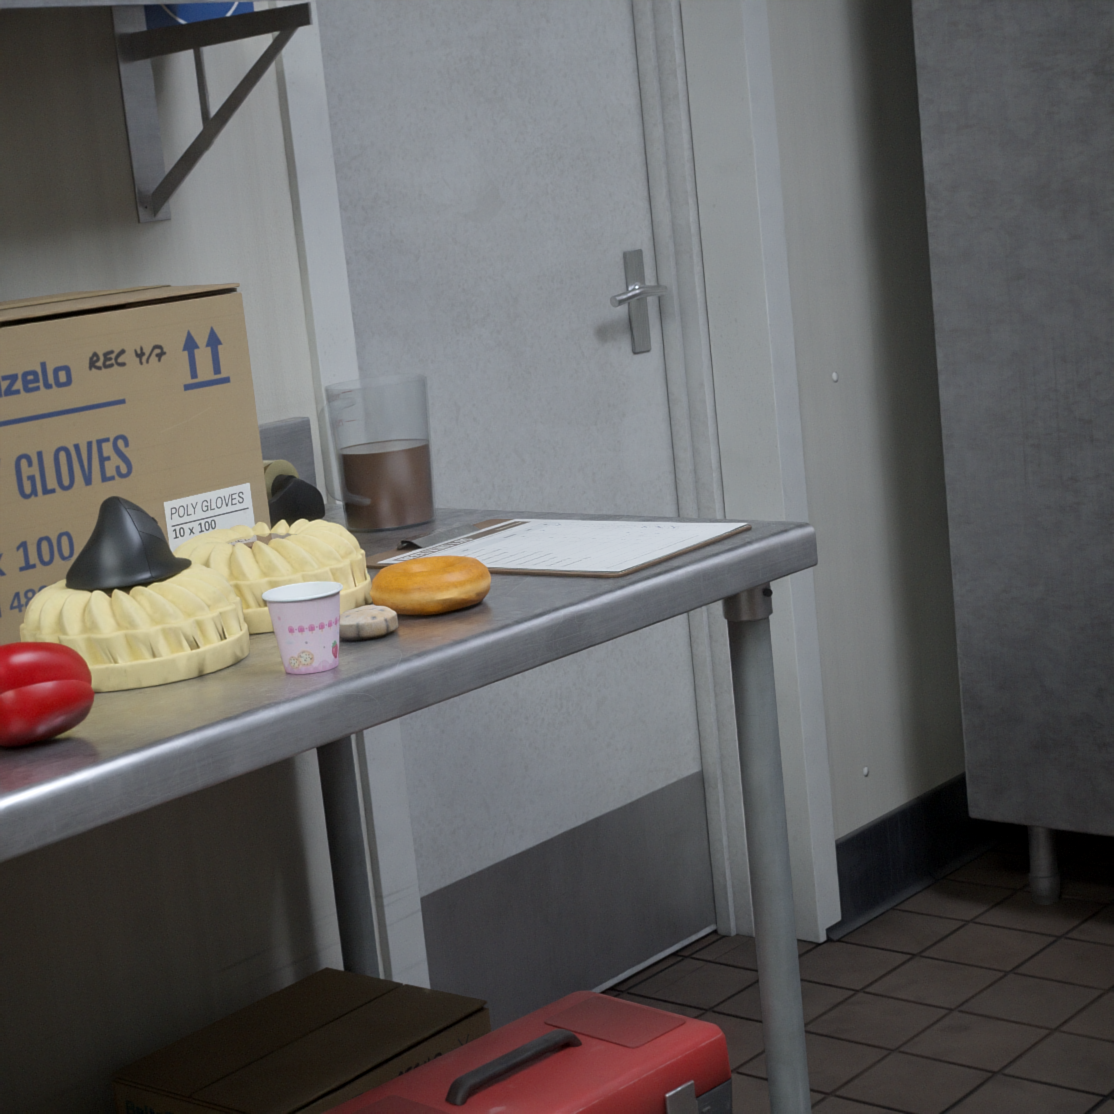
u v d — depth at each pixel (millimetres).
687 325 3354
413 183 2961
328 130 2603
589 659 3276
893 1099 2885
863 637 3532
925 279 3628
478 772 3104
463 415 3052
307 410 2615
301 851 2636
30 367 1906
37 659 1546
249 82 2290
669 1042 2181
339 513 2475
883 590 3571
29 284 2314
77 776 1486
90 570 1756
